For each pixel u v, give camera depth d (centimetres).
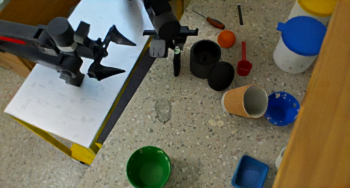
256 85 85.8
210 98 97.7
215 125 93.5
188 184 86.1
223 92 98.5
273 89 98.5
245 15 112.0
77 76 103.9
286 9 112.7
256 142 90.9
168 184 86.3
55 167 179.4
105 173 88.2
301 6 97.0
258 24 110.1
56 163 180.5
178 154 89.9
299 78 100.0
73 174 177.3
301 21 92.9
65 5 172.6
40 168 179.4
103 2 124.7
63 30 77.0
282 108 94.6
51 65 97.3
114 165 89.1
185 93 98.7
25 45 89.0
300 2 96.8
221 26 107.4
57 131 100.7
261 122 93.6
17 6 141.0
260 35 107.9
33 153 183.5
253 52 104.9
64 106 104.7
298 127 33.5
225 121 94.1
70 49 82.0
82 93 106.7
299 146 32.6
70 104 104.9
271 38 107.2
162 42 79.1
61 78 101.6
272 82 99.6
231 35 102.0
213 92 98.6
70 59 97.3
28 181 176.2
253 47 105.8
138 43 115.4
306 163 31.8
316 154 32.1
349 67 36.6
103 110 103.6
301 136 33.0
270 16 111.5
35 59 96.6
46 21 163.6
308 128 33.4
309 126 33.5
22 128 190.7
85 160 160.2
